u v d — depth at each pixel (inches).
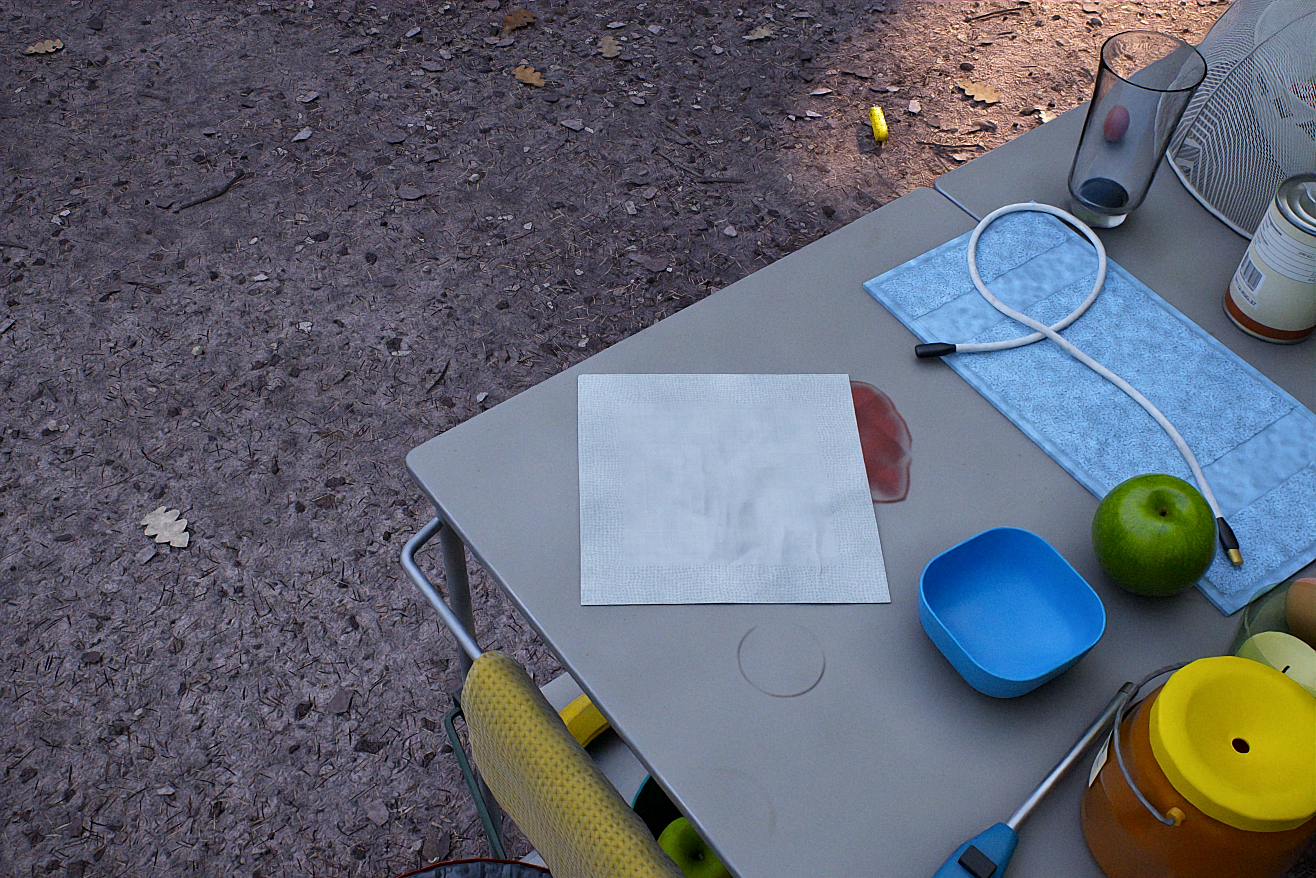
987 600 33.39
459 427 36.72
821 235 91.01
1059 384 38.36
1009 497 35.83
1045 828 29.74
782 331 39.61
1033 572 33.36
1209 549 32.02
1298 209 37.63
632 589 33.42
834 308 40.33
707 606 33.22
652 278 87.64
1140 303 40.69
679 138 97.59
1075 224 42.91
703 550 34.28
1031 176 44.82
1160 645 32.97
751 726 31.11
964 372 38.56
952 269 41.41
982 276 41.26
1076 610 32.48
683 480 35.74
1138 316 40.31
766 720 31.23
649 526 34.71
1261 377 38.83
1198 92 48.34
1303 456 36.95
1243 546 34.84
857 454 36.53
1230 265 42.26
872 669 32.23
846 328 39.79
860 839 29.42
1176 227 43.38
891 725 31.27
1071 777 30.57
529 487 35.45
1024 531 32.88
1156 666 32.57
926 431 37.25
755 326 39.70
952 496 35.78
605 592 33.33
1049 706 31.75
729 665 32.15
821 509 35.27
